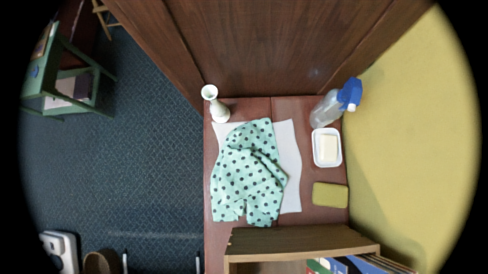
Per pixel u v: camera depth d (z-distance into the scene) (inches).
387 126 17.70
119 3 10.57
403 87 15.30
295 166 25.32
